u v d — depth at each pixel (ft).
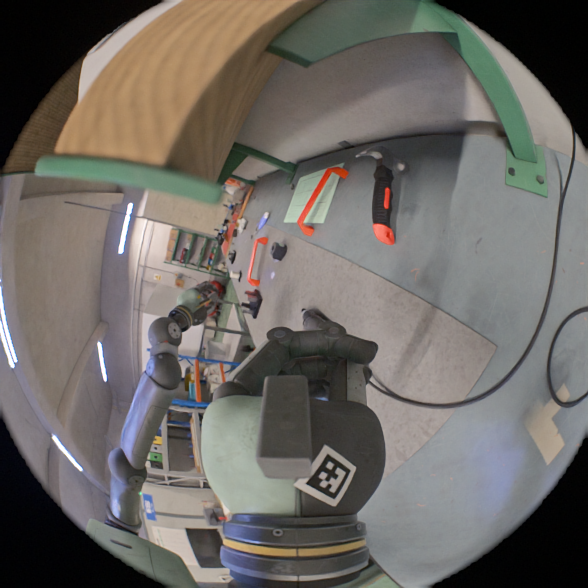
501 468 0.282
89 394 11.034
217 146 0.230
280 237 2.462
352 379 0.398
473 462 0.408
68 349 8.145
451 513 0.325
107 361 16.496
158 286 9.548
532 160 0.318
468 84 0.285
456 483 0.413
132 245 14.366
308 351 0.427
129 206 11.690
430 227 0.873
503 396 0.429
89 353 11.002
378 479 0.210
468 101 0.381
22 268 2.820
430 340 0.778
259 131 1.690
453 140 0.727
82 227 8.371
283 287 2.098
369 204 1.282
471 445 0.457
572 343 0.205
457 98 0.410
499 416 0.411
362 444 0.232
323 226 1.716
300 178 2.364
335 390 0.389
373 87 0.639
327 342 0.430
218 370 8.131
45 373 4.636
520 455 0.239
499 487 0.228
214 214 8.479
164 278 16.713
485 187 0.601
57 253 6.003
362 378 0.412
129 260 14.686
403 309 0.936
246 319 2.922
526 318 0.424
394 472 0.687
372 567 0.551
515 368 0.414
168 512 2.629
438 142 0.819
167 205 7.465
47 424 2.860
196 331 8.339
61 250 6.395
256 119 1.423
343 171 1.531
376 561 0.362
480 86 0.247
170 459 4.514
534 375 0.338
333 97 0.854
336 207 1.607
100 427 11.923
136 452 0.804
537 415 0.260
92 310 12.693
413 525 0.422
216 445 0.228
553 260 0.324
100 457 9.320
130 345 17.280
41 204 2.890
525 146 0.294
